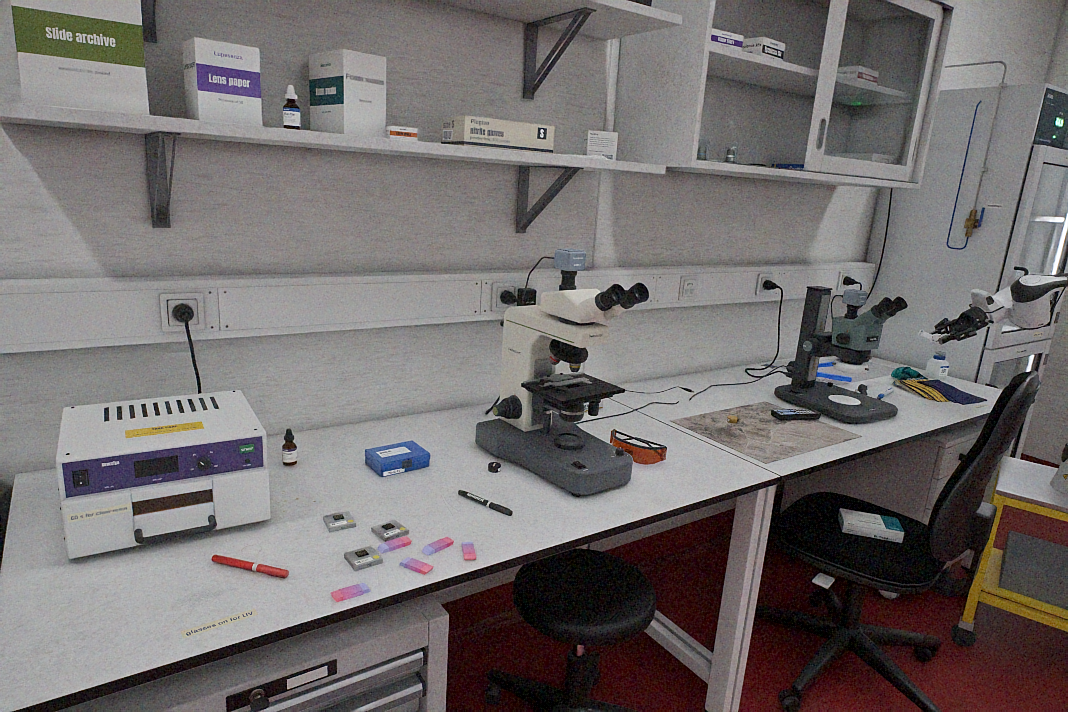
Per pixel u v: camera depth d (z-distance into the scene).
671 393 2.203
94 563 1.084
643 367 2.328
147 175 1.371
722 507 2.801
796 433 1.897
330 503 1.329
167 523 1.128
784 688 1.966
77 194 1.313
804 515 2.041
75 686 0.832
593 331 1.429
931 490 2.261
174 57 1.347
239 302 1.460
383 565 1.131
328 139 1.261
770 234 2.539
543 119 1.861
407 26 1.590
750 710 1.874
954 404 2.291
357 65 1.369
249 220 1.500
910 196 2.761
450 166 1.740
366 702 1.123
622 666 2.013
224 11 1.376
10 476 1.365
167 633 0.935
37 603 0.979
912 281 2.786
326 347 1.672
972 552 2.633
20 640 0.903
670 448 1.730
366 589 1.051
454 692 1.868
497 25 1.717
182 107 1.376
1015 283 2.096
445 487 1.430
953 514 1.655
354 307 1.609
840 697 1.945
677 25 1.674
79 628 0.933
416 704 1.214
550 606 1.495
